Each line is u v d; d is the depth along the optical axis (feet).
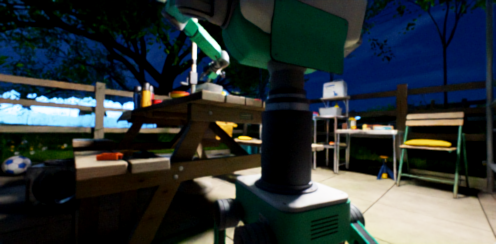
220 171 3.572
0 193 5.191
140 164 2.245
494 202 5.275
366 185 6.703
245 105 3.433
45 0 15.008
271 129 1.804
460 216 4.325
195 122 3.381
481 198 5.582
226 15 1.698
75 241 3.104
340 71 1.831
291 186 1.710
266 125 1.858
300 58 1.614
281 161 1.743
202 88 3.328
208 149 14.618
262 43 1.724
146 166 2.290
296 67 1.835
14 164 6.890
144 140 21.788
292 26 1.575
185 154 3.252
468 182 6.889
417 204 5.004
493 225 3.933
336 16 1.751
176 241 3.145
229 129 8.571
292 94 1.809
